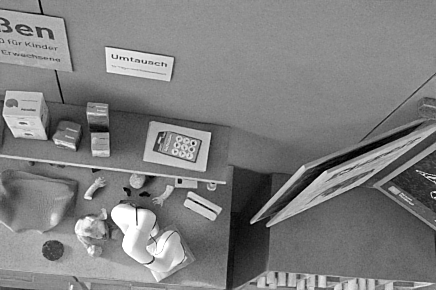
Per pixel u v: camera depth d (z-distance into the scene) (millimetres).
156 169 1885
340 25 1372
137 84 1726
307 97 1770
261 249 2525
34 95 1639
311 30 1400
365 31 1392
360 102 1787
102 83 1726
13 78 1704
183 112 1919
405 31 1381
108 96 1815
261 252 2517
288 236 2416
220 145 1982
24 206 2111
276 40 1453
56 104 1862
